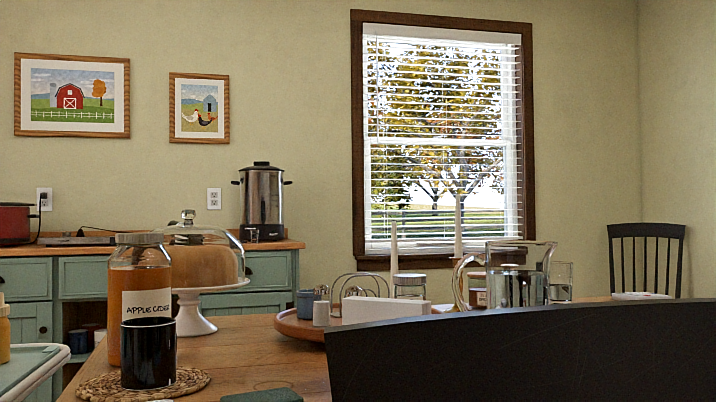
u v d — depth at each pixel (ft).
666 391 1.275
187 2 10.349
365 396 1.234
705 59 11.020
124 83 10.013
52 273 8.346
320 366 3.523
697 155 11.205
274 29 10.721
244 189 9.707
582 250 12.219
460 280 5.276
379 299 3.316
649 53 12.371
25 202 9.635
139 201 10.075
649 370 1.269
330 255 10.885
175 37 10.284
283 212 9.959
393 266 4.544
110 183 9.966
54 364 3.521
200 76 10.317
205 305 8.841
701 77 11.109
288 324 4.020
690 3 11.347
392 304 3.221
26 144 9.658
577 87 12.278
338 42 11.016
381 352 1.235
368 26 11.156
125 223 10.011
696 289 11.240
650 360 1.270
